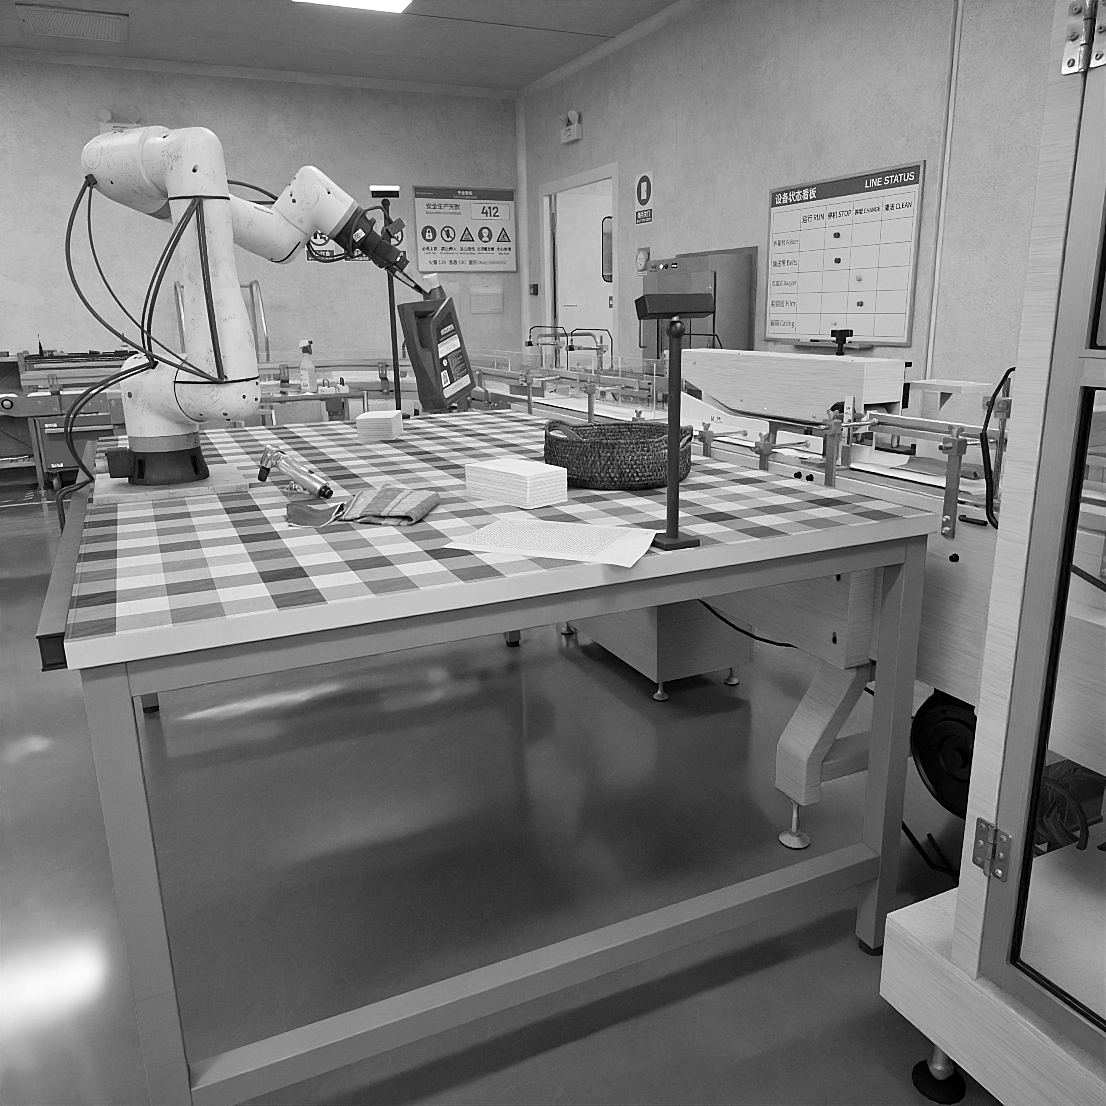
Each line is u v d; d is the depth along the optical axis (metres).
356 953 1.767
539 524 1.491
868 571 1.880
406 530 1.470
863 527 1.453
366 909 1.896
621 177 6.408
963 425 1.783
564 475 1.652
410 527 1.490
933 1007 1.354
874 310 4.409
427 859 2.064
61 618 1.084
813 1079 1.461
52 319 6.632
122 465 1.808
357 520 1.526
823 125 4.578
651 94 5.937
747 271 5.208
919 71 4.012
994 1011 1.249
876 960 1.722
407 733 2.679
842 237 4.540
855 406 2.063
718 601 2.312
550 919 1.854
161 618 1.068
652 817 2.216
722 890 1.575
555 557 1.292
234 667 1.090
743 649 2.929
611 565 1.269
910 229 4.150
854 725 2.675
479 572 1.229
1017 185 3.598
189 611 1.091
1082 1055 1.150
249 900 1.932
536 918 1.858
